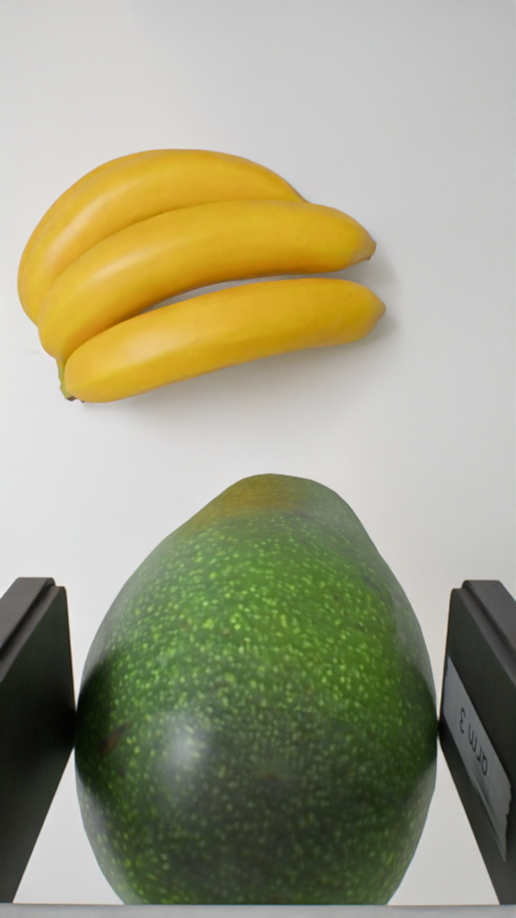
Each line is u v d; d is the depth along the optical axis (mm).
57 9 380
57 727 103
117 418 373
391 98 400
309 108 394
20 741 87
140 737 91
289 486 143
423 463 392
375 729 94
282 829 86
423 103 402
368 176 396
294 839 85
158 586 108
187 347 289
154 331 289
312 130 394
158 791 87
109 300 295
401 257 396
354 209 394
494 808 86
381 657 101
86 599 366
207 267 299
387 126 399
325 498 143
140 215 314
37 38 377
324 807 87
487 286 401
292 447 383
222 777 87
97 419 371
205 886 85
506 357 401
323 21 398
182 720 90
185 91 386
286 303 303
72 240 311
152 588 108
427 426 393
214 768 87
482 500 395
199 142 385
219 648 95
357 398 389
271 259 309
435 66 404
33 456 366
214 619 98
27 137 374
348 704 93
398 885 98
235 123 388
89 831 97
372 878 90
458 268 400
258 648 95
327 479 385
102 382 297
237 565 106
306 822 86
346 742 91
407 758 96
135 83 383
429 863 381
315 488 146
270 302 299
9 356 367
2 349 367
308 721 91
